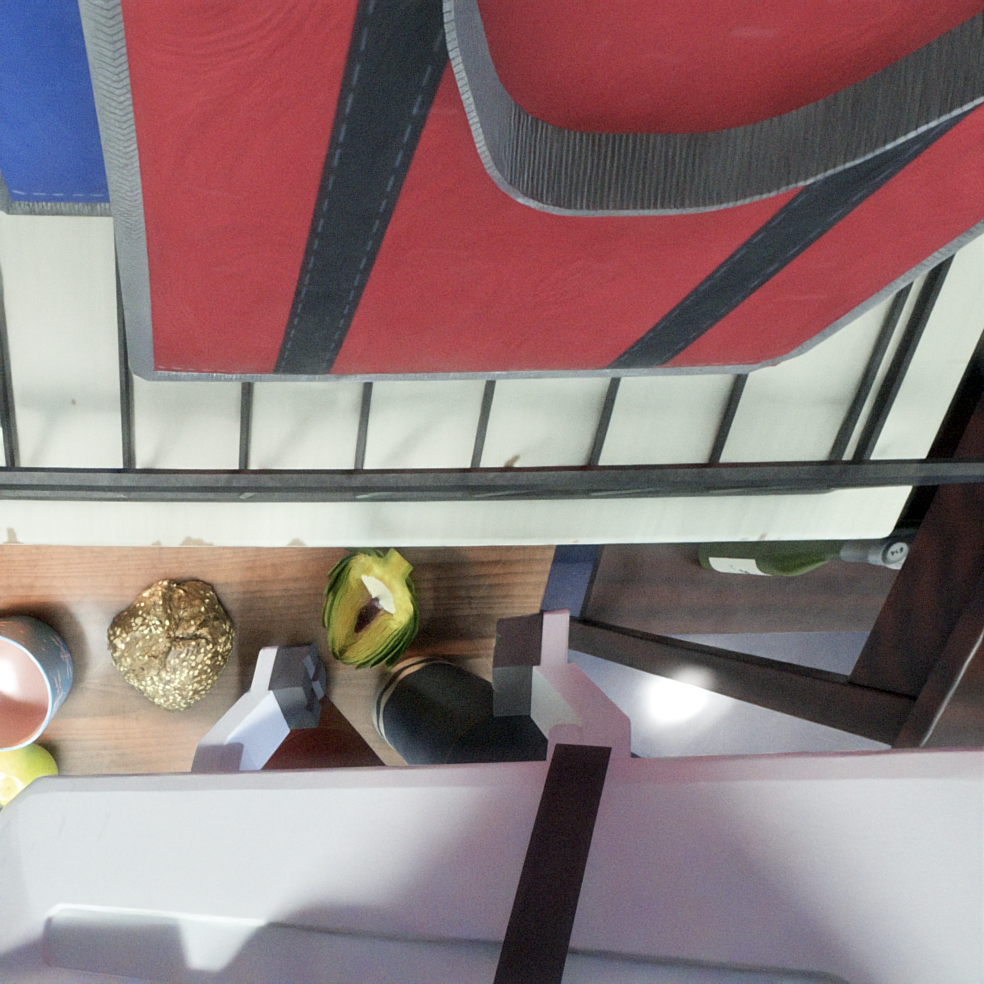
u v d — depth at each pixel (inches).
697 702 62.08
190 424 10.93
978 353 41.40
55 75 7.18
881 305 10.38
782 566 39.22
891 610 26.65
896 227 7.39
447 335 8.86
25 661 25.36
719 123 6.05
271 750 7.39
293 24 5.22
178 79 5.68
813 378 10.77
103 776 6.86
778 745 63.99
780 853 4.17
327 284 7.86
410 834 5.18
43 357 10.54
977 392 51.83
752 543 40.68
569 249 7.47
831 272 8.01
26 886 6.56
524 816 4.88
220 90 5.74
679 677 36.86
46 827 6.81
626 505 11.51
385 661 25.65
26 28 6.68
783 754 4.45
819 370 10.73
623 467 7.80
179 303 8.37
